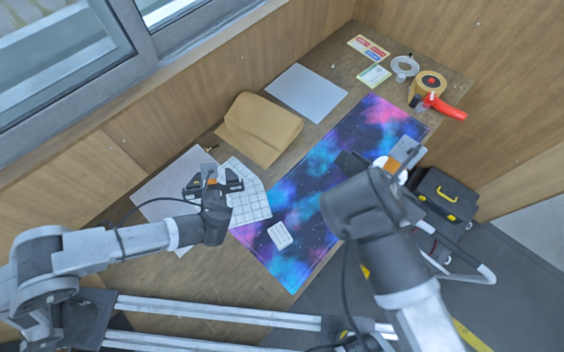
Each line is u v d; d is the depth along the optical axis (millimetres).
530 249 1420
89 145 621
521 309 1290
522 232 1463
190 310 636
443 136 1270
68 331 550
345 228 257
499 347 1220
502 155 1124
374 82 1004
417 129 901
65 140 573
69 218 713
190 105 785
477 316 1279
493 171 1206
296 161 852
